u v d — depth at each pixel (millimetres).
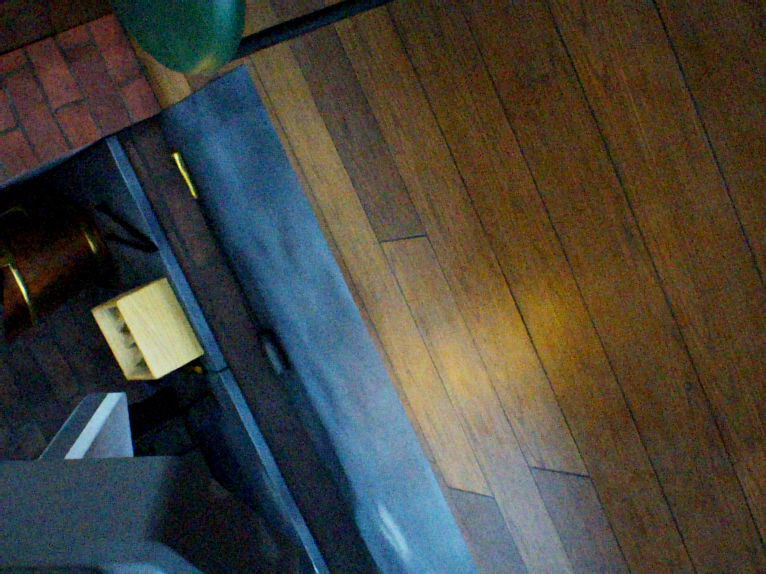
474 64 1498
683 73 1201
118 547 133
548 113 1419
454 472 2137
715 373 1384
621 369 1544
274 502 2704
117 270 2900
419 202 1782
